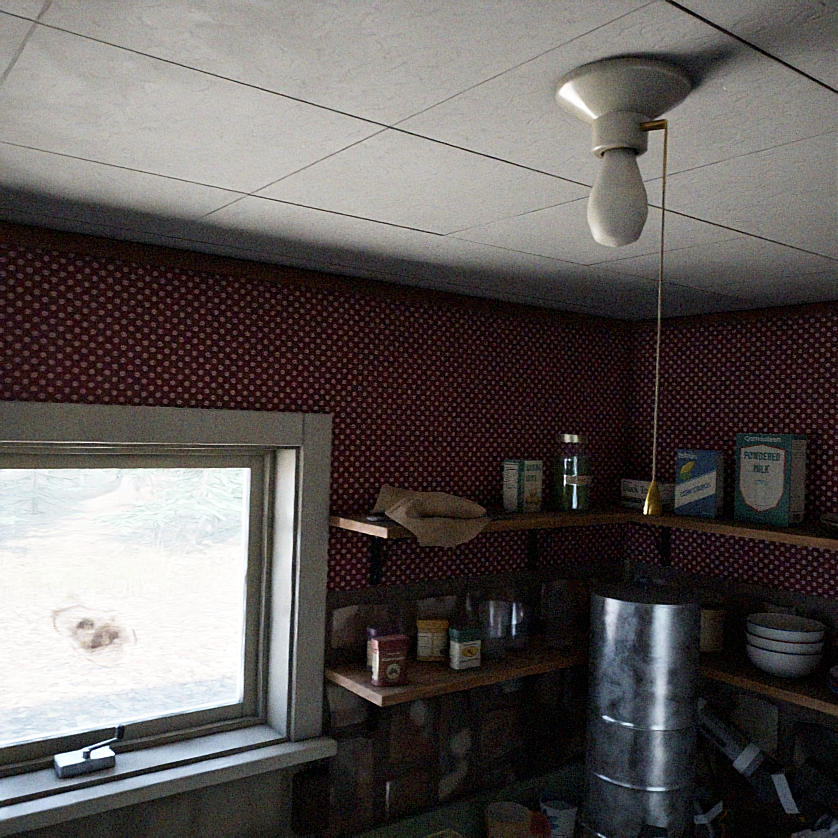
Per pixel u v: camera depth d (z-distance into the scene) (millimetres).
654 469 658
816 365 1774
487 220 1164
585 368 2069
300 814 1569
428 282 1681
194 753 1489
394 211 1131
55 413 1307
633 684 1548
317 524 1598
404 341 1732
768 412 1860
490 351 1877
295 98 749
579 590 2056
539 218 1140
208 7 585
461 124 797
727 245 1264
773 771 1635
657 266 1441
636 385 2159
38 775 1377
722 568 1942
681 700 1550
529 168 927
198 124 821
